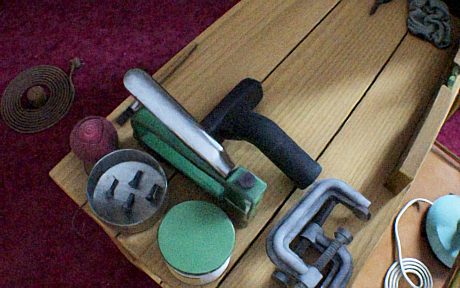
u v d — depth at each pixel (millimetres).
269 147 476
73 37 1296
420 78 613
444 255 801
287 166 478
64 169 492
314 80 590
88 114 1159
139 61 1265
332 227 486
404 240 839
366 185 516
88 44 1285
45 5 1364
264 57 603
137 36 1315
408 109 581
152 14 1368
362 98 584
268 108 560
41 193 1030
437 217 833
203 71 581
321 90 583
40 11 1348
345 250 456
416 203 883
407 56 633
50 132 1120
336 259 450
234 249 464
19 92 1169
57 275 931
